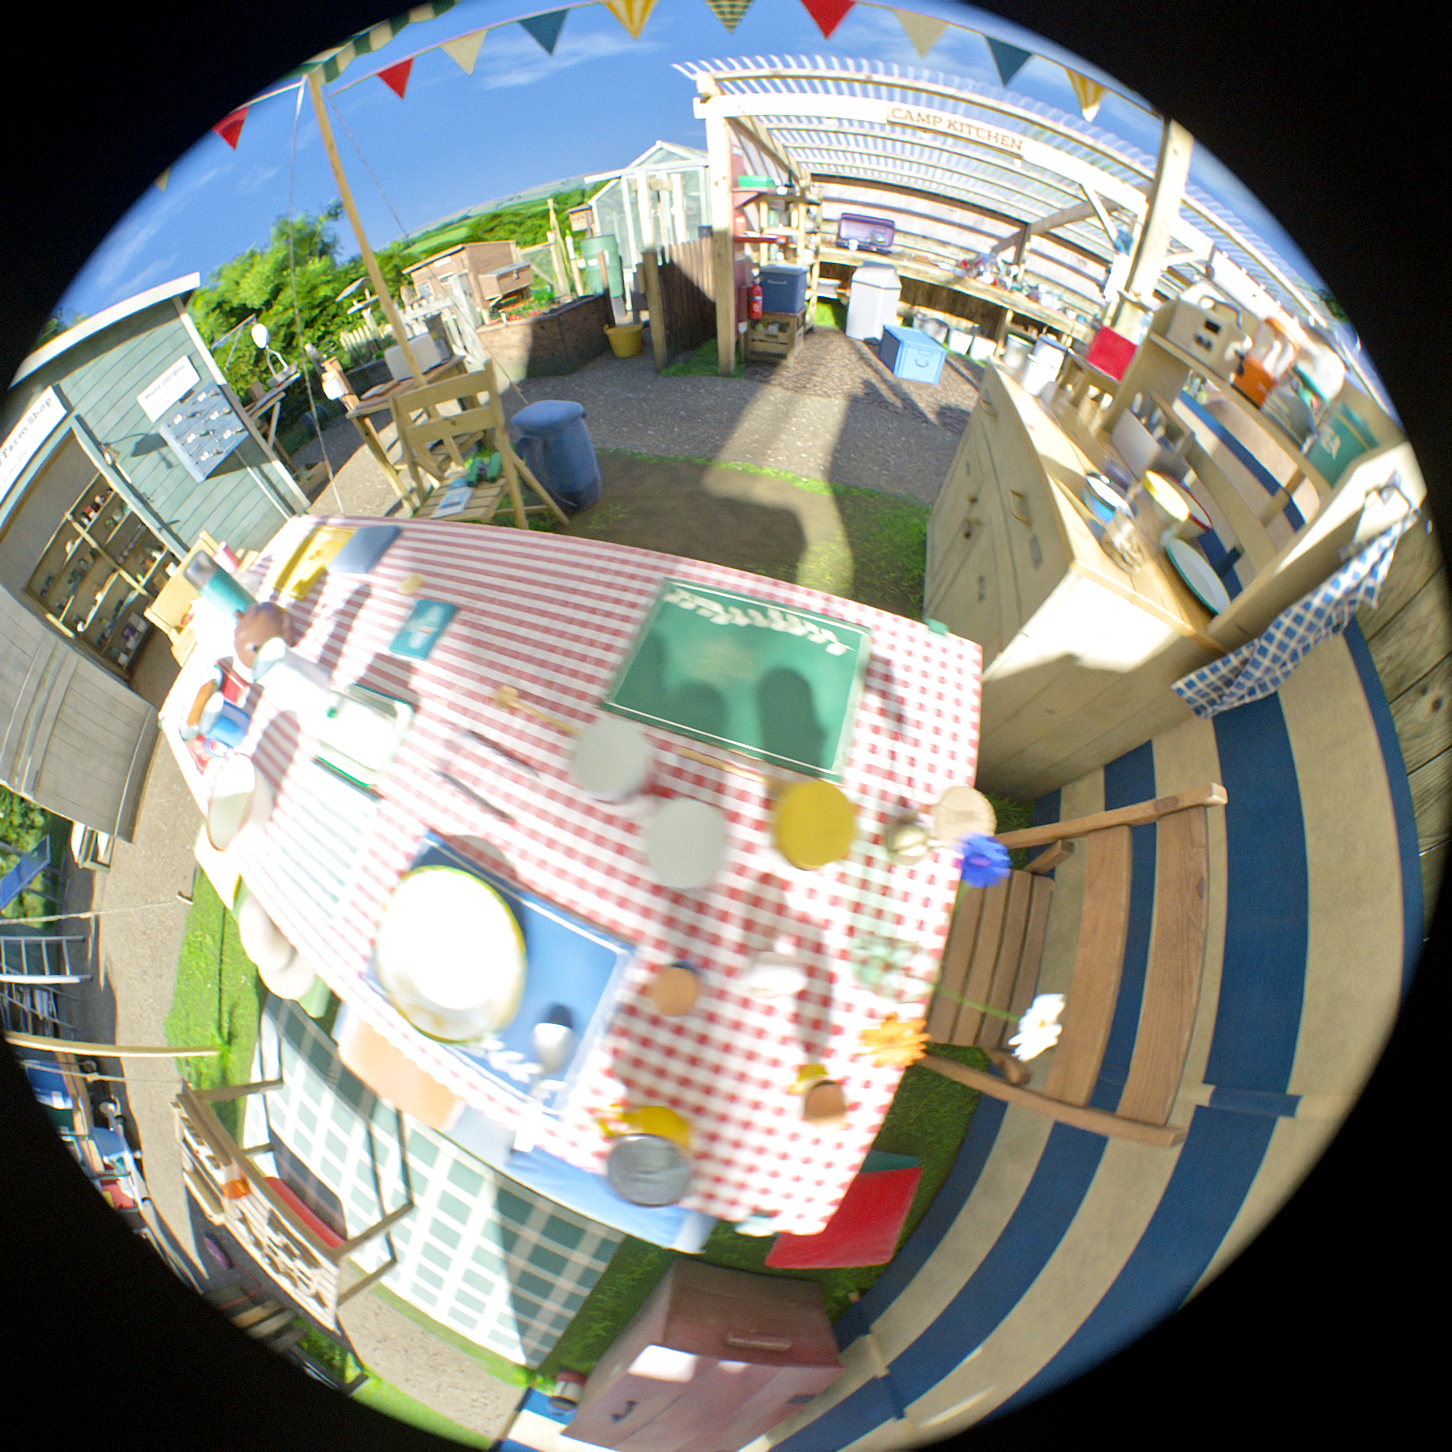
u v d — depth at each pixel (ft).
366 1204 1.802
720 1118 0.981
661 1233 1.206
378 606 2.031
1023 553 2.074
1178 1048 0.590
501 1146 1.525
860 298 8.545
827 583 4.996
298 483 7.657
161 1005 2.405
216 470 4.713
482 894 1.276
